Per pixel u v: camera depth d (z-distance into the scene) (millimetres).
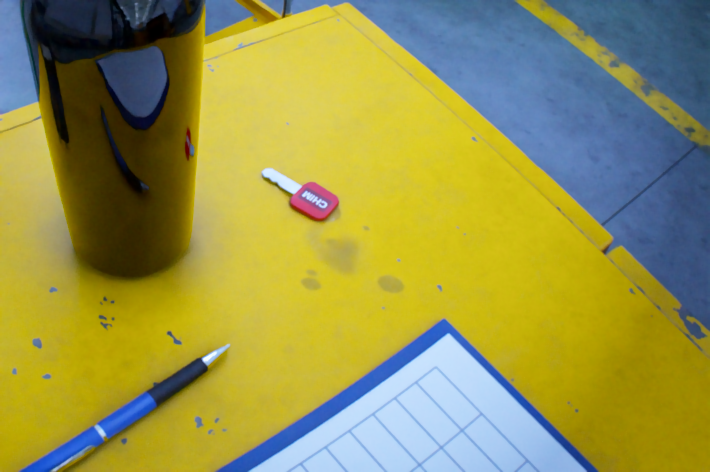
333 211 460
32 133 513
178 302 411
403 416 348
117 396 366
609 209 1604
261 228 451
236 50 582
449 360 371
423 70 568
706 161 1709
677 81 1968
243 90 546
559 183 1675
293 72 561
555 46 2089
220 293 415
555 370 365
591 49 2080
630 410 340
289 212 460
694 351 363
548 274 416
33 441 345
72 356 384
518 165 490
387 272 424
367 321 399
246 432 350
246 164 491
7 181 479
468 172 482
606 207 1609
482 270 421
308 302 410
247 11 2202
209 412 359
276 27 604
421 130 514
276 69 564
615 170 1700
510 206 459
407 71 568
